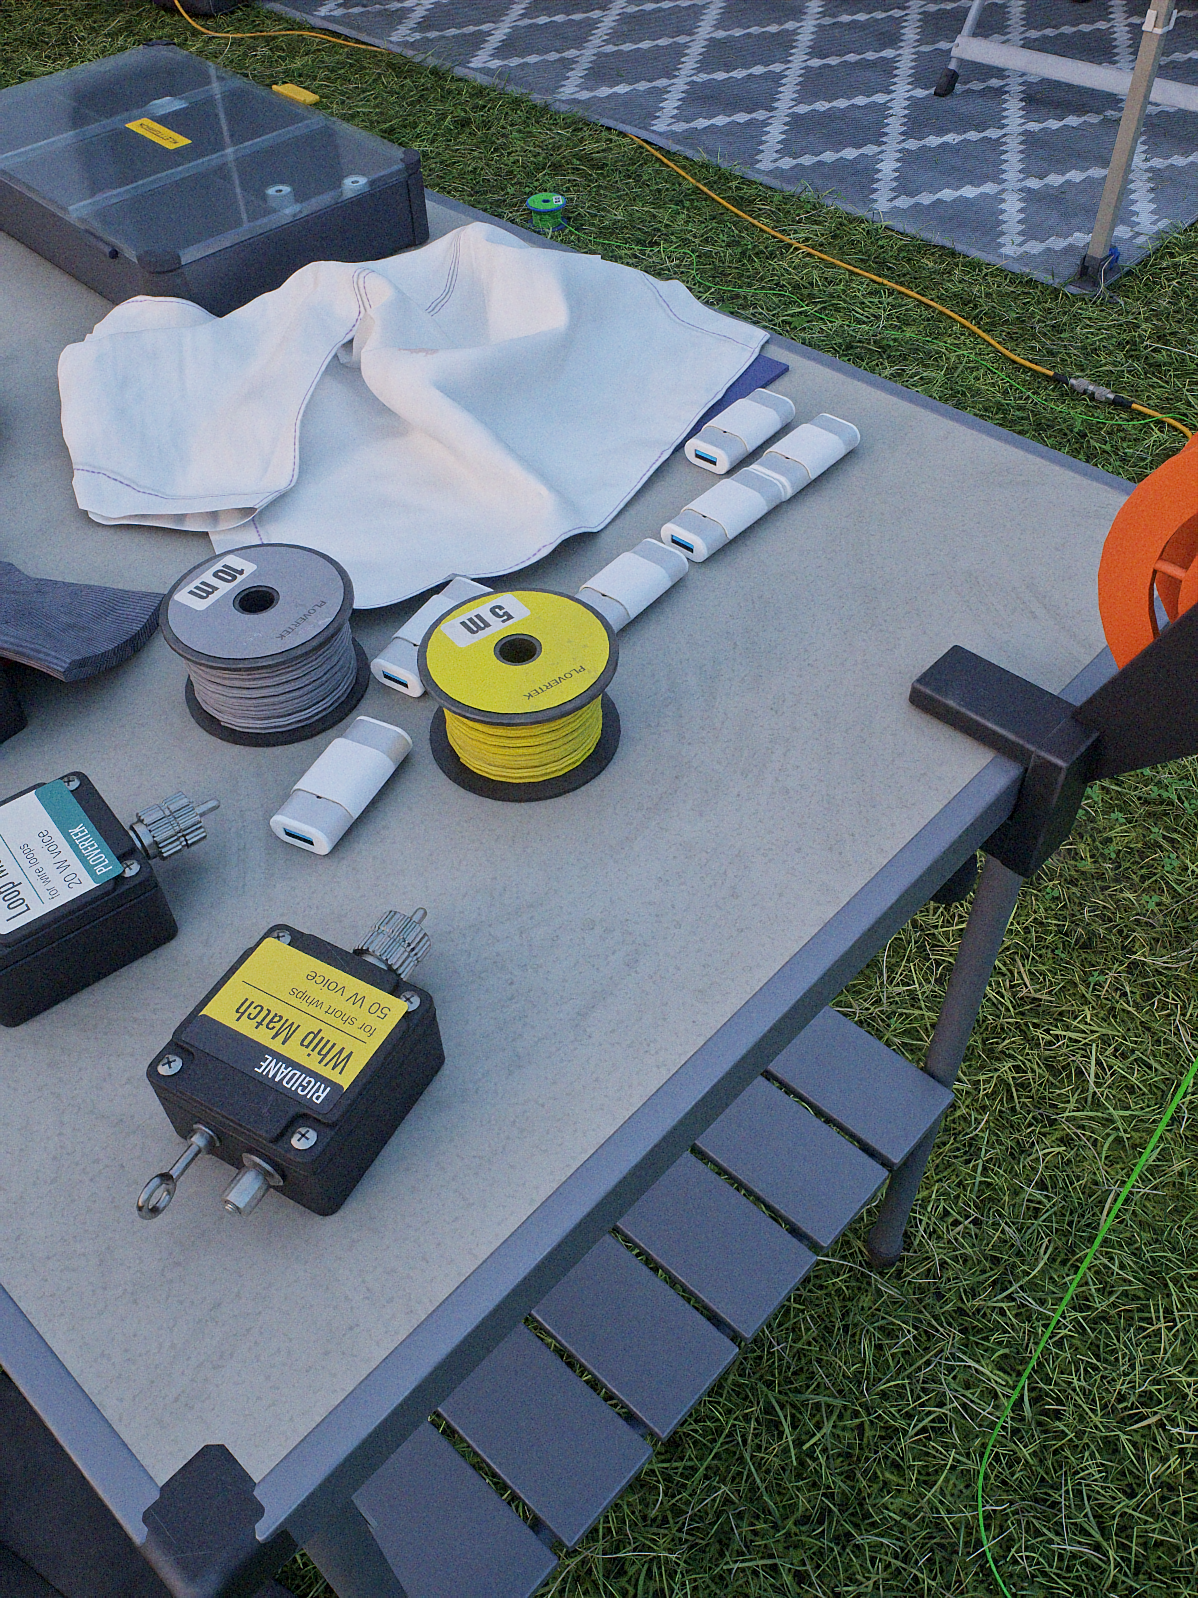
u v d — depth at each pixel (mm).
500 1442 723
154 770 483
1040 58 2583
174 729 497
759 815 461
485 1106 389
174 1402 335
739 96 2715
